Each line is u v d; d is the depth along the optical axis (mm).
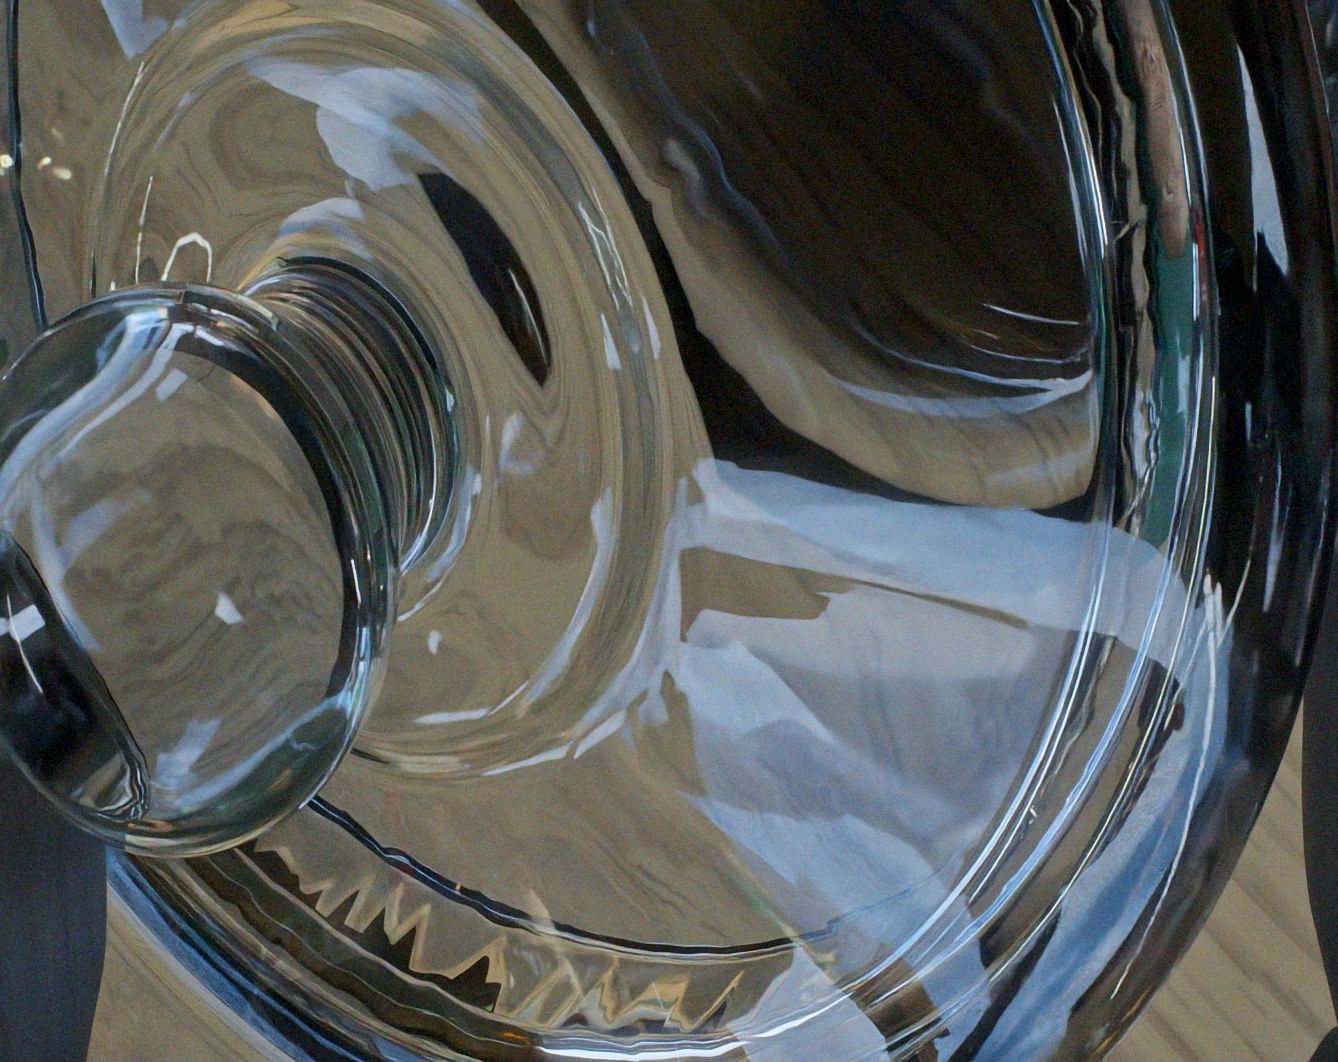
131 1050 1602
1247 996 331
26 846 204
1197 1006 333
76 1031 218
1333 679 214
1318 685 219
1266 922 328
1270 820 325
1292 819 324
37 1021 206
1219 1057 334
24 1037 202
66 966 215
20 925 202
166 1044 1593
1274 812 324
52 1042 210
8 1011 198
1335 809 215
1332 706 214
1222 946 330
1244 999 331
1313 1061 161
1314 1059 161
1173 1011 334
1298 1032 330
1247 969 330
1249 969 330
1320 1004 328
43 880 209
